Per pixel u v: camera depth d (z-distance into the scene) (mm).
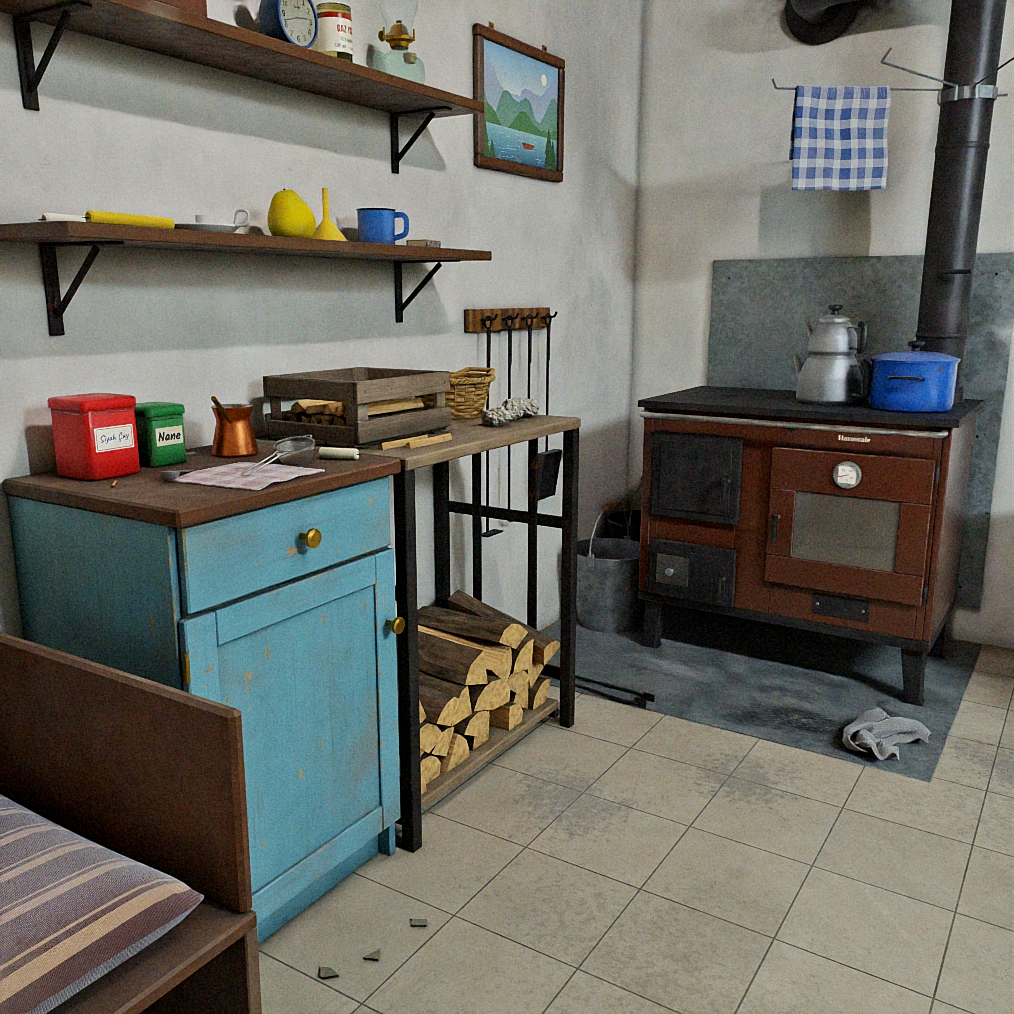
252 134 1861
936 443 2382
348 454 1673
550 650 2339
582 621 3129
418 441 1828
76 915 1014
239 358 1897
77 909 1020
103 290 1628
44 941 978
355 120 2100
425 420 1951
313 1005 1486
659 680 2705
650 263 3364
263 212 1907
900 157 2878
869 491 2471
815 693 2622
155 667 1395
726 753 2286
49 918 1003
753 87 3069
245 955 1149
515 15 2578
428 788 1984
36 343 1539
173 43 1597
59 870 1084
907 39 2814
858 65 2895
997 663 2848
